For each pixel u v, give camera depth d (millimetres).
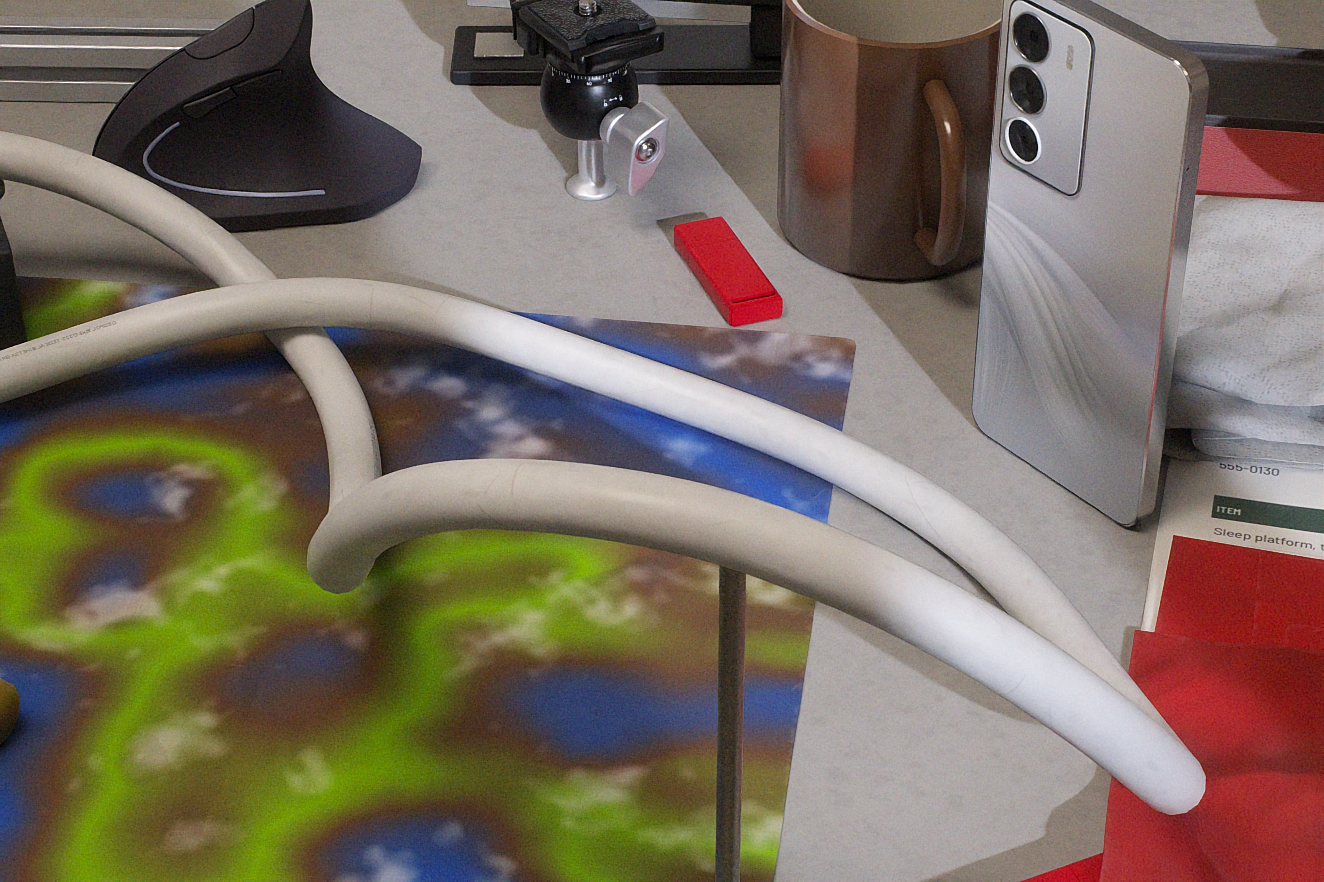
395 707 799
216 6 1154
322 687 806
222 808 765
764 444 888
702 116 1079
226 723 793
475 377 933
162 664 814
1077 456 872
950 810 765
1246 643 820
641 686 806
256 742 787
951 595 601
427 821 761
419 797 768
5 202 1027
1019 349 875
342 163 1021
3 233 934
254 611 834
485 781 774
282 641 822
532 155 1055
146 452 899
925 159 951
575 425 911
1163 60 774
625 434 907
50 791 770
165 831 757
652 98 1090
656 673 811
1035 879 731
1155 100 783
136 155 996
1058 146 821
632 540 608
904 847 753
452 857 749
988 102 950
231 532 865
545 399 923
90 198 950
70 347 908
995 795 770
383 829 758
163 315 914
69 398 924
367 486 658
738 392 898
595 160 1023
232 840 754
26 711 797
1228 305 929
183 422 913
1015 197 848
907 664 815
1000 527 868
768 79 1097
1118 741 626
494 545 860
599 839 755
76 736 789
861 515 873
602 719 794
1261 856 744
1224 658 813
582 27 980
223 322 916
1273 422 894
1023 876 744
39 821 760
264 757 782
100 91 1084
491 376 934
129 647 820
